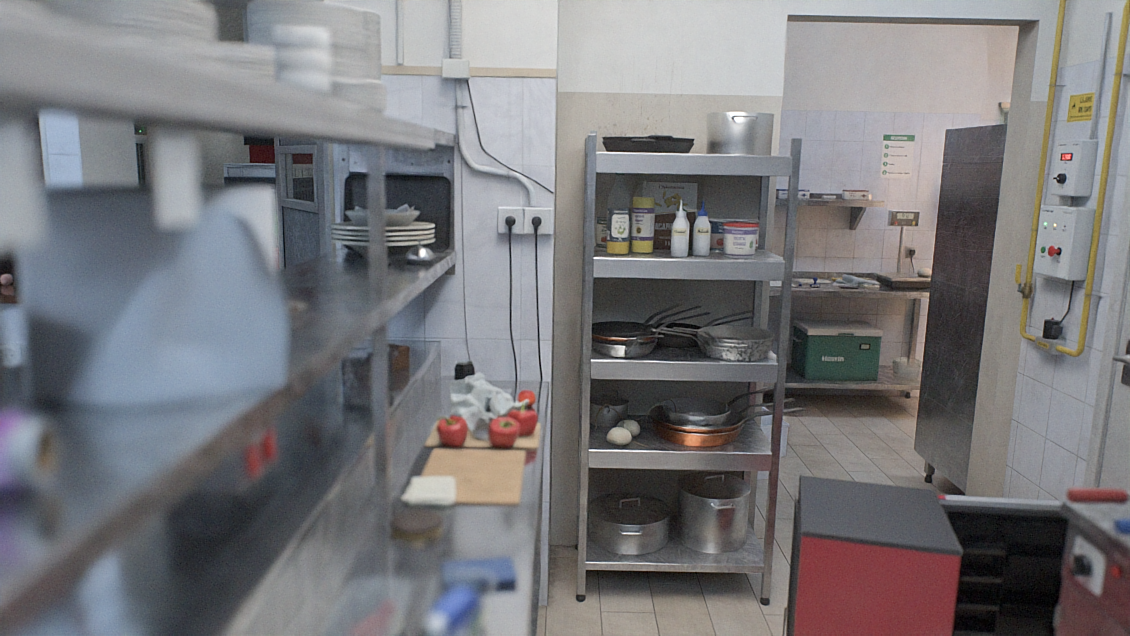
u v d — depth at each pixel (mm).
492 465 2016
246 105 901
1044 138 3158
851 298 5878
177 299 951
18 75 528
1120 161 2793
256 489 1536
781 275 2859
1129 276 2740
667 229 3167
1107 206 2856
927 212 5766
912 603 2142
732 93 3203
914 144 5681
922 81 5605
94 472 766
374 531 1653
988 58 6152
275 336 1033
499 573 1461
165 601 1142
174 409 963
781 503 4035
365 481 1808
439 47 2694
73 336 952
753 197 3275
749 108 3213
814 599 2209
